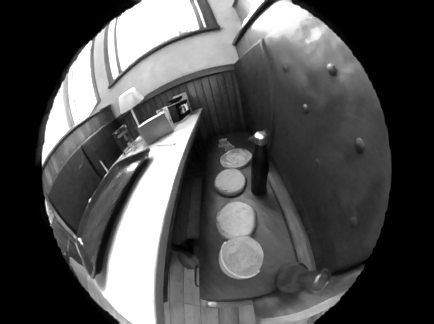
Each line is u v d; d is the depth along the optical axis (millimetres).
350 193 72
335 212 109
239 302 163
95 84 354
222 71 624
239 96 776
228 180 495
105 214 161
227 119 911
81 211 249
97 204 202
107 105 565
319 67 66
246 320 183
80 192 281
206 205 458
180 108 543
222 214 379
